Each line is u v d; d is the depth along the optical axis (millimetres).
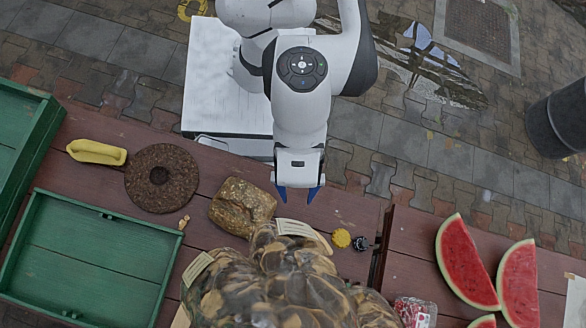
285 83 426
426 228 1018
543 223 2136
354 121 2053
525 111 2404
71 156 865
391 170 2004
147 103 1806
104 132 936
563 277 1076
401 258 972
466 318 958
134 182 895
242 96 1124
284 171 518
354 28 514
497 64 2484
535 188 2209
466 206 2042
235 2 781
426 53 2350
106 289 810
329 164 1928
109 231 854
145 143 953
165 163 925
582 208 2259
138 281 833
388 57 2262
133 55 1873
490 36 2566
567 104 2023
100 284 810
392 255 969
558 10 2935
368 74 511
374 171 1977
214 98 1100
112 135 939
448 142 2154
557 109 2098
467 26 2538
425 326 818
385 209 1920
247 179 986
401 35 2349
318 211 1003
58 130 908
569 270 1090
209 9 2074
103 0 1937
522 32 2682
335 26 2245
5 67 1685
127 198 897
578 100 1944
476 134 2230
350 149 1987
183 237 891
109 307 799
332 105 2053
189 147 978
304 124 466
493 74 2440
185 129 1047
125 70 1835
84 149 833
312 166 521
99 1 1929
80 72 1774
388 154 2032
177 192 911
